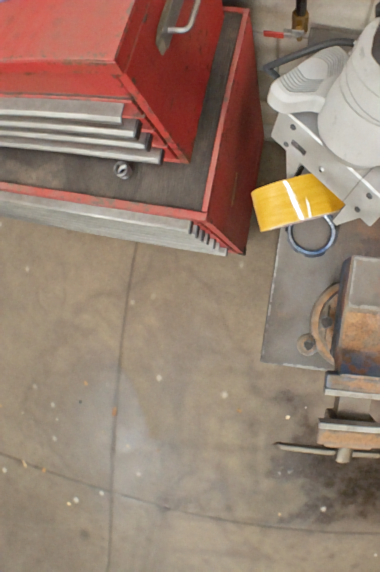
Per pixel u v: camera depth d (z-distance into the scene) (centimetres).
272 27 97.1
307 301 81.5
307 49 36.6
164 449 158.2
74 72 43.3
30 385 160.6
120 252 171.7
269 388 163.8
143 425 159.7
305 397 163.4
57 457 155.1
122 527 150.3
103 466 155.5
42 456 154.8
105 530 149.5
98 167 79.1
